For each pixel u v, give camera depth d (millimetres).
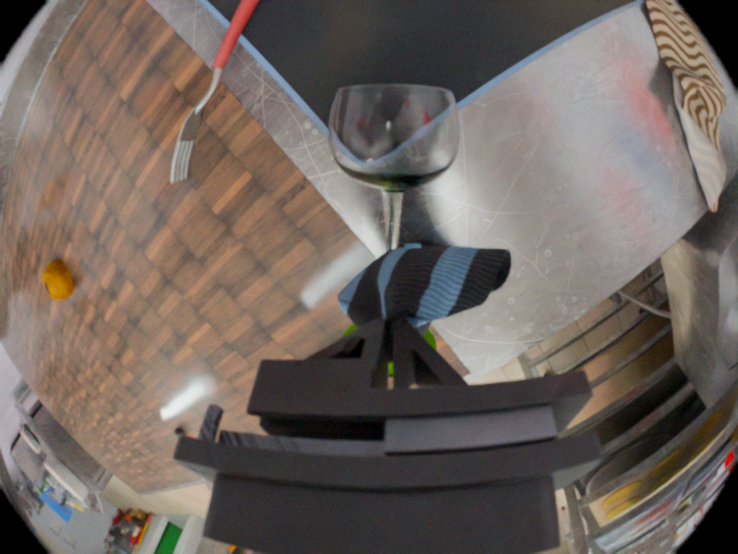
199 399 373
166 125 230
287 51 198
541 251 246
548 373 1373
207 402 373
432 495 58
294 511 59
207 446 69
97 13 172
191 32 194
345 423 81
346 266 269
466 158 223
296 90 211
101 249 292
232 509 60
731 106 126
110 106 223
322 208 250
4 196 280
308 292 284
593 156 206
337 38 192
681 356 438
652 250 228
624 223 224
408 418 72
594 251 239
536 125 204
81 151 244
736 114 126
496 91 198
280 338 310
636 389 617
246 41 195
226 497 62
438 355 111
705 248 254
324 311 291
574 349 1301
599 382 730
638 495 535
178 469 490
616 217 223
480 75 193
